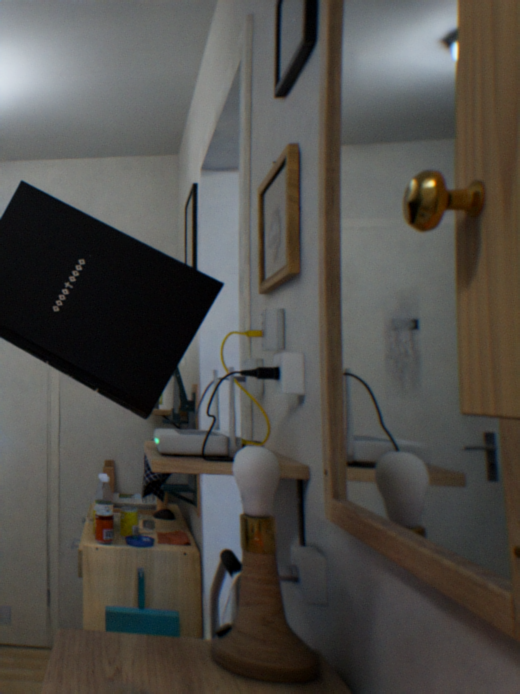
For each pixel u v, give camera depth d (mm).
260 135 1627
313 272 1167
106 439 3926
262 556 1027
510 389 407
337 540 1055
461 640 694
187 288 725
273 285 1394
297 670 979
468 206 441
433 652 755
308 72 1228
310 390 1184
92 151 3932
